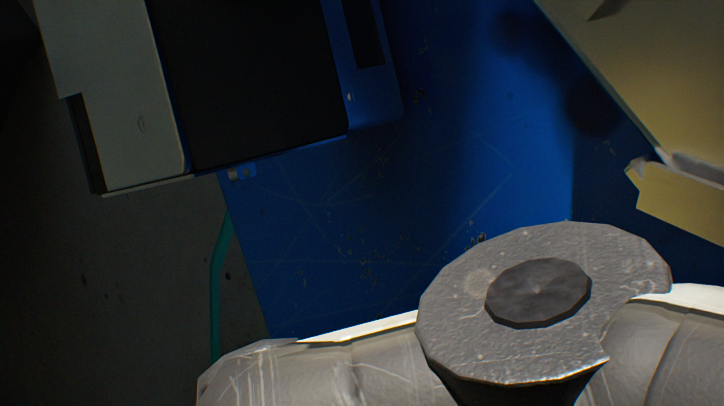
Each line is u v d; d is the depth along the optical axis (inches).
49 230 76.00
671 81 6.18
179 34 9.15
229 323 47.37
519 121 10.48
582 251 3.68
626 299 3.42
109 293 72.73
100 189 9.95
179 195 65.30
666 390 3.09
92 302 74.36
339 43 10.50
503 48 10.40
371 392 3.51
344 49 10.54
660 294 3.39
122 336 72.82
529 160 10.50
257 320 46.04
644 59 6.26
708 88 6.05
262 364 3.73
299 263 13.05
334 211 12.45
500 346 3.41
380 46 10.92
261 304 13.70
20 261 79.56
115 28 9.23
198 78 9.23
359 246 12.31
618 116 9.76
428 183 11.41
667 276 3.47
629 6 6.25
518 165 10.60
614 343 3.26
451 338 3.51
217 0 9.49
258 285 13.66
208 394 3.75
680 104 6.18
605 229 3.75
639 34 6.25
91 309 74.64
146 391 72.32
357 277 12.44
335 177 12.32
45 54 71.43
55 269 76.61
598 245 3.69
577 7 6.30
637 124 6.39
